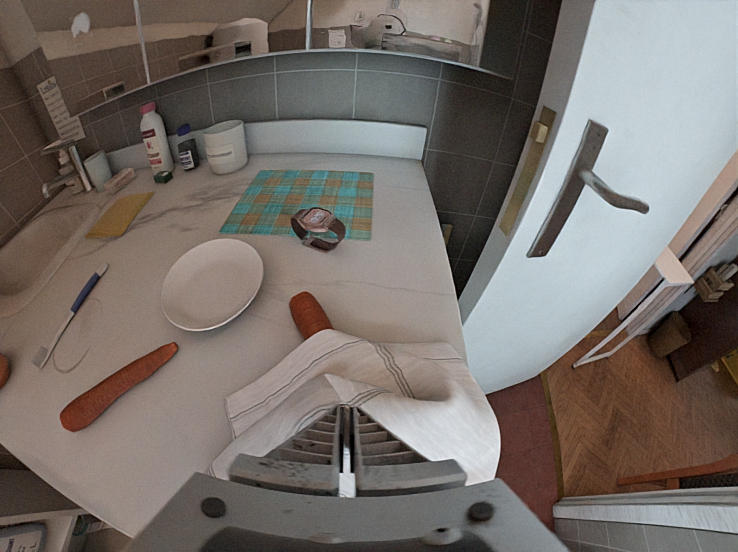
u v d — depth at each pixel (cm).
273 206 36.1
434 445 14.5
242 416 17.3
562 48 13.6
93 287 23.3
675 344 92.1
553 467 75.4
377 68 38.0
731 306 60.7
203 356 20.7
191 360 20.2
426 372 17.4
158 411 16.1
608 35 10.1
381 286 28.1
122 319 21.3
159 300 24.0
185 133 38.8
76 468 9.3
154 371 18.5
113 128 38.7
